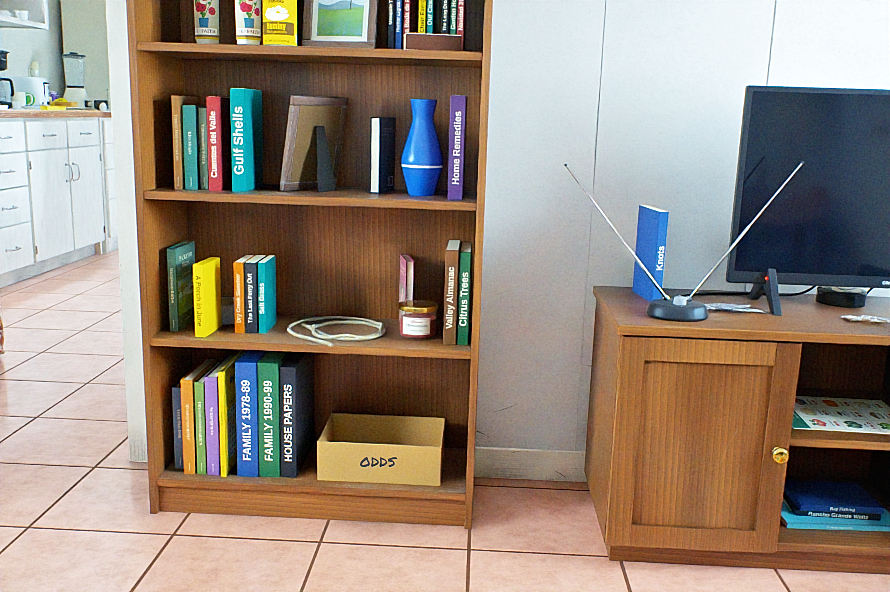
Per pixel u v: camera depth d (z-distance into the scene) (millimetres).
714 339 1730
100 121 5381
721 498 1806
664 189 2133
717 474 1795
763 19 2037
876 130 1823
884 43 2037
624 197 2141
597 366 2052
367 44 1883
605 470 1868
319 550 1897
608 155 2121
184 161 1926
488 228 2173
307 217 2157
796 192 1858
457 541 1957
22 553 1846
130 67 1819
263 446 2038
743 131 1837
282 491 2017
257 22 1891
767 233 1879
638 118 2099
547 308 2210
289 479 2046
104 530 1958
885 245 1874
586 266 2182
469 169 2113
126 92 2124
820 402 2023
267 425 2026
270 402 2014
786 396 1744
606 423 1880
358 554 1886
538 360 2241
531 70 2086
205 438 2039
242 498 2038
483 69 1788
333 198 1864
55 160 4782
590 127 2108
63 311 3974
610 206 2147
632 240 2163
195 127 1909
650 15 2047
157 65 1933
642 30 2055
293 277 2191
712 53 2059
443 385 2235
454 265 1936
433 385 2237
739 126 2092
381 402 2253
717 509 1812
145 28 1857
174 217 2078
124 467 2297
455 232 2148
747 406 1761
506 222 2167
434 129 1944
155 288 1973
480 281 1885
